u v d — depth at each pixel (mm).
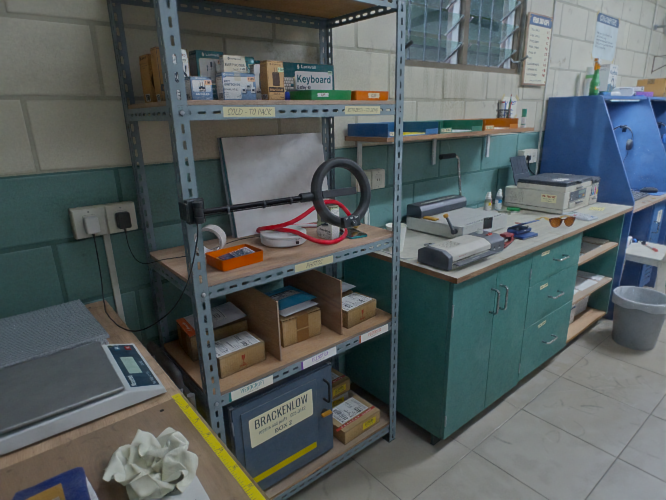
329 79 1634
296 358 1425
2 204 1176
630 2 3429
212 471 694
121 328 1176
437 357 1688
